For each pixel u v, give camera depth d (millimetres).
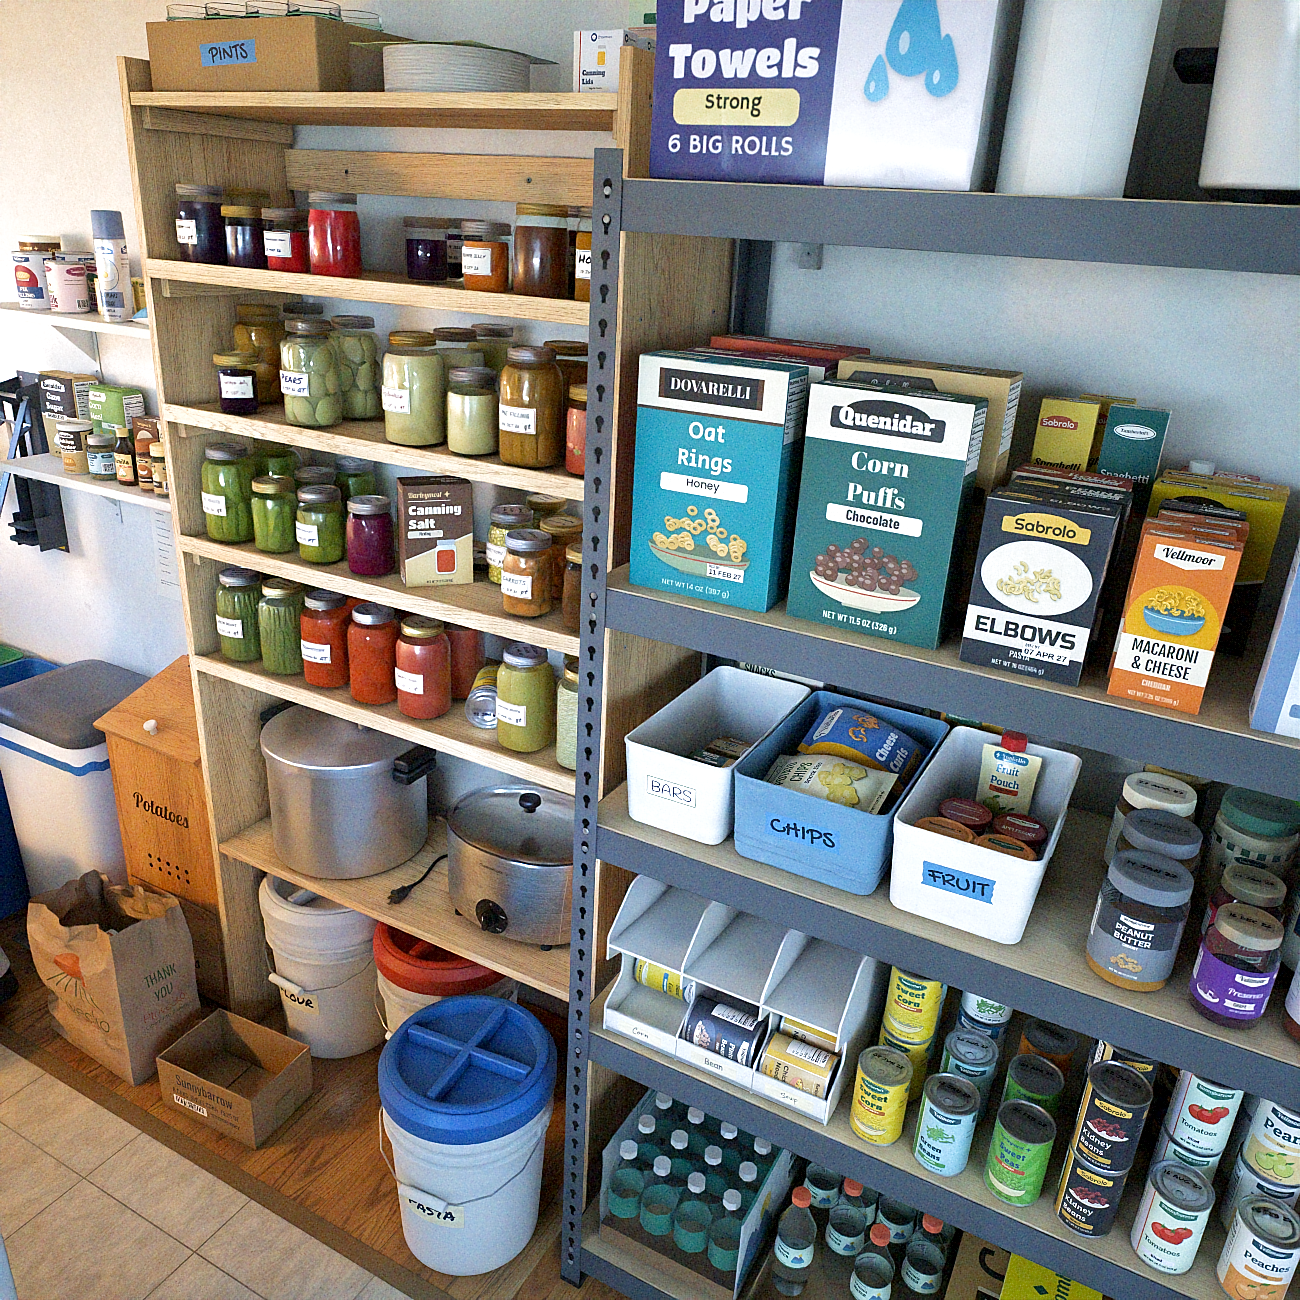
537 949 1964
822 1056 1534
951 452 1164
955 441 1158
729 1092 1570
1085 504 1137
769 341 1428
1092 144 1014
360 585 1779
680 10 1142
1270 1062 1163
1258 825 1326
